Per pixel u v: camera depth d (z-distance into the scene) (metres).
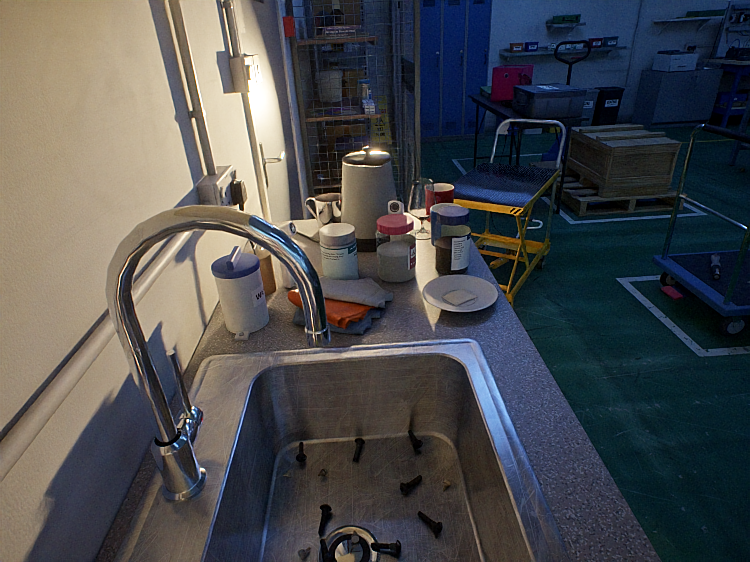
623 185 3.622
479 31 5.720
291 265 0.439
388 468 0.802
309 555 0.676
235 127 1.245
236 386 0.747
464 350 0.798
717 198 3.905
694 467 1.623
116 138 0.623
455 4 5.578
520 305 2.602
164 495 0.569
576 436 0.625
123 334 0.465
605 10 6.073
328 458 0.827
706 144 5.477
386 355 0.798
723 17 5.924
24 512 0.418
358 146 3.287
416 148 2.810
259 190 1.490
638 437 1.751
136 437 0.622
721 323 2.230
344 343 0.838
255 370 0.780
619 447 1.715
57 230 0.489
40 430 0.415
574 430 0.635
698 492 1.539
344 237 0.968
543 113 3.305
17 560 0.406
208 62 1.048
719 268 2.403
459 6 5.583
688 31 6.237
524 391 0.706
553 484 0.563
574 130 4.055
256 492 0.706
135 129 0.678
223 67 1.168
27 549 0.418
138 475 0.607
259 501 0.715
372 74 6.305
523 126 3.354
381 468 0.803
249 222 0.419
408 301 0.955
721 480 1.573
